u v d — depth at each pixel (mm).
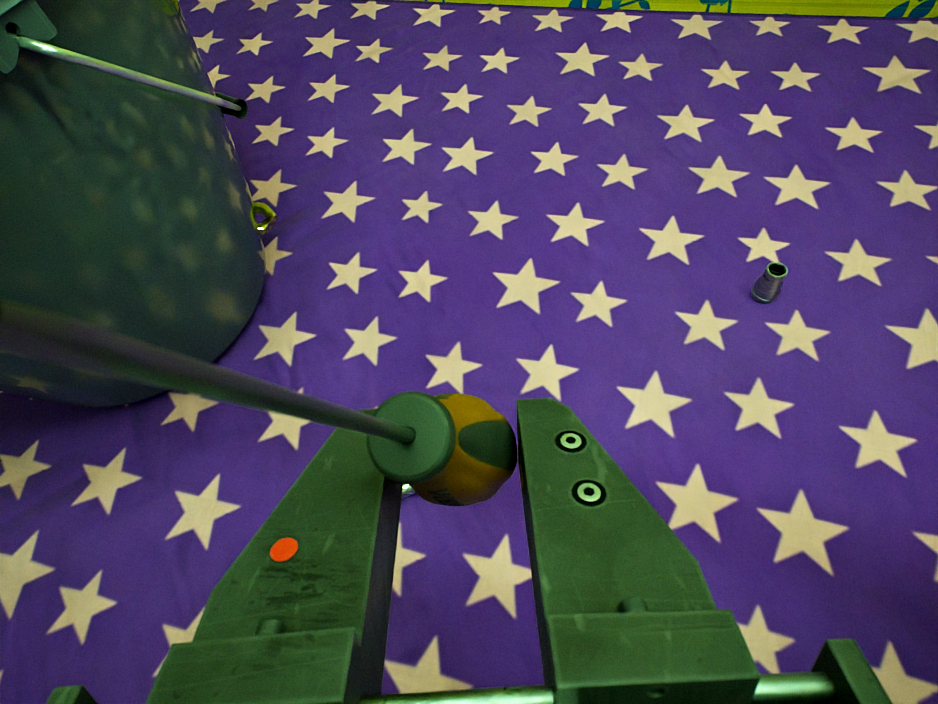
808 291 428
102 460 417
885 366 394
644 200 487
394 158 542
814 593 331
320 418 79
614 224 477
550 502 140
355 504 143
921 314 410
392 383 425
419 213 505
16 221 260
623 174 503
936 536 340
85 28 247
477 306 451
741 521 354
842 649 108
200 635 118
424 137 552
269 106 597
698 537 352
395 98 584
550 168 516
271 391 65
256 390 62
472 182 517
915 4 554
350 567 129
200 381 53
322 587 125
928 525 343
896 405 380
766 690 109
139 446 420
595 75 571
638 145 519
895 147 487
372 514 140
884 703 101
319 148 559
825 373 395
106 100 266
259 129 581
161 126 300
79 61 224
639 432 388
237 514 388
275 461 404
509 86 576
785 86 536
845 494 356
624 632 107
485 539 363
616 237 470
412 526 372
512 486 378
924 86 518
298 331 456
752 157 498
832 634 321
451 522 371
